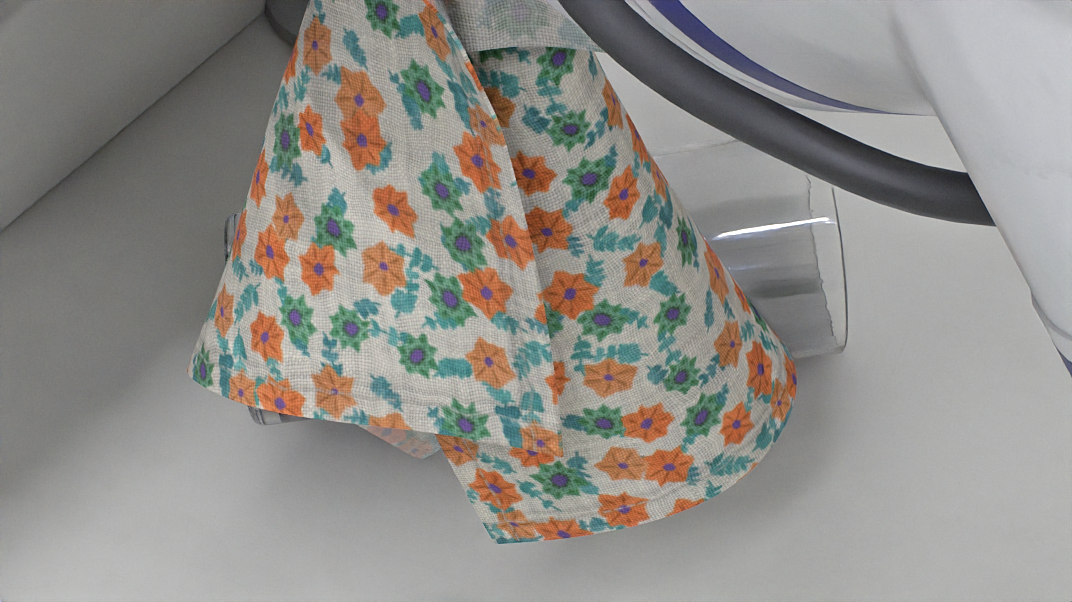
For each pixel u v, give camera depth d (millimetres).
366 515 807
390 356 591
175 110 912
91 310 860
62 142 883
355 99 570
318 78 576
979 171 298
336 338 596
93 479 820
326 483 815
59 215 885
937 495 803
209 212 883
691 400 635
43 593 795
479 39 562
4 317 860
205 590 794
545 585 789
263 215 603
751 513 802
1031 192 288
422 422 594
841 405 824
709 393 637
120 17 878
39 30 850
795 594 784
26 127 866
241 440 826
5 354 851
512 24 560
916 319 843
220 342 621
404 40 555
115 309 860
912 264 857
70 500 815
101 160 899
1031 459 809
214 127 906
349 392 599
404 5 551
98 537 807
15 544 806
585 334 618
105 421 833
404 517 806
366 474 816
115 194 890
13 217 881
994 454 811
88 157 897
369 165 575
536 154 587
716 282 634
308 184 588
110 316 858
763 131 346
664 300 618
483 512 665
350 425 828
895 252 860
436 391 590
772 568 790
